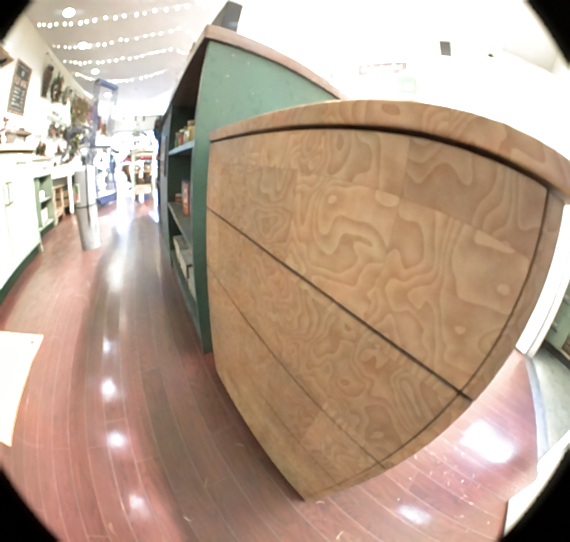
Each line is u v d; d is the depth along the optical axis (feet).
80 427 0.724
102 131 13.214
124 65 5.883
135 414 1.173
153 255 3.937
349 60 5.863
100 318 1.993
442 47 2.593
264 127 0.594
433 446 1.046
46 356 1.013
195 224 1.515
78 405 0.887
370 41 4.704
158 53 6.004
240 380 1.208
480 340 0.196
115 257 3.519
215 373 1.883
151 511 0.477
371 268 0.387
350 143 0.377
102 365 1.435
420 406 0.289
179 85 1.756
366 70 5.431
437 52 2.981
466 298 0.224
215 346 1.599
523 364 1.393
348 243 0.427
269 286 0.720
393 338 0.353
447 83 3.242
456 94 3.146
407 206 0.304
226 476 0.968
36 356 0.890
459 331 0.234
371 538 0.426
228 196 0.913
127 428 1.015
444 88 3.406
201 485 0.843
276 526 0.631
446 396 0.241
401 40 3.802
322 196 0.468
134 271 3.236
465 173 0.201
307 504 0.808
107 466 0.602
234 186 0.848
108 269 3.063
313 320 0.553
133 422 1.096
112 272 3.016
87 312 1.968
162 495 0.644
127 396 1.291
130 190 12.103
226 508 0.718
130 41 4.085
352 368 0.451
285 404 0.761
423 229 0.285
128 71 6.726
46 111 2.798
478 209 0.193
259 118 0.608
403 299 0.332
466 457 0.728
